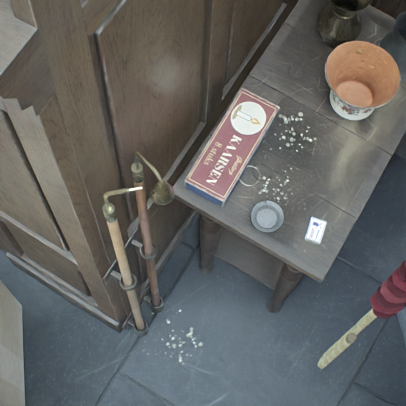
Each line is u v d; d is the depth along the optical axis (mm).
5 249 2452
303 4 2023
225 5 1582
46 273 2348
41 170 1286
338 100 1855
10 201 1716
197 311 2511
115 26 1133
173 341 2476
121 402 2405
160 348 2467
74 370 2436
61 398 2403
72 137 1200
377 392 2428
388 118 1914
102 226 1625
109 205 1378
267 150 1877
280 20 2165
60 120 1120
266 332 2491
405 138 2743
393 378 2444
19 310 2438
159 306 2443
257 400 2416
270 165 1864
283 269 2074
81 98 1149
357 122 1908
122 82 1292
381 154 1880
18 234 2049
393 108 1924
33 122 1080
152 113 1546
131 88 1350
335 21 1878
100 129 1299
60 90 1062
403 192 2663
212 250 2298
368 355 2471
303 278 2555
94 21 1041
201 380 2435
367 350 2475
